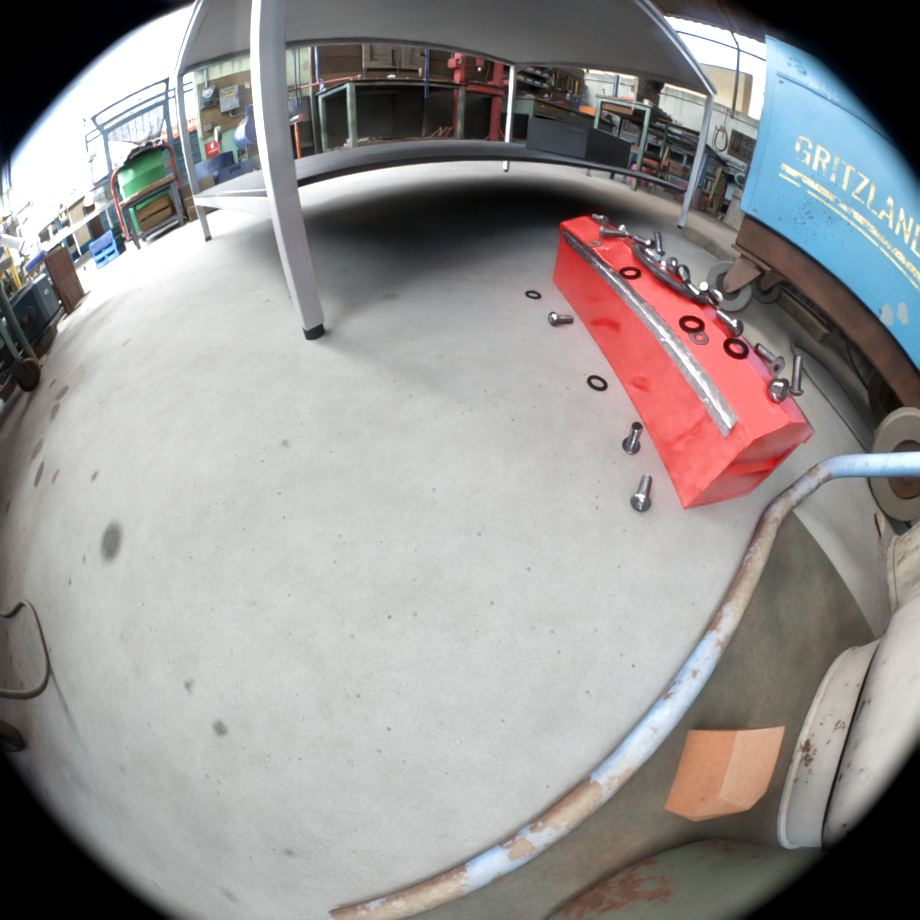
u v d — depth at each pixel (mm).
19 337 384
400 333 449
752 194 350
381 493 304
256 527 278
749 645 206
